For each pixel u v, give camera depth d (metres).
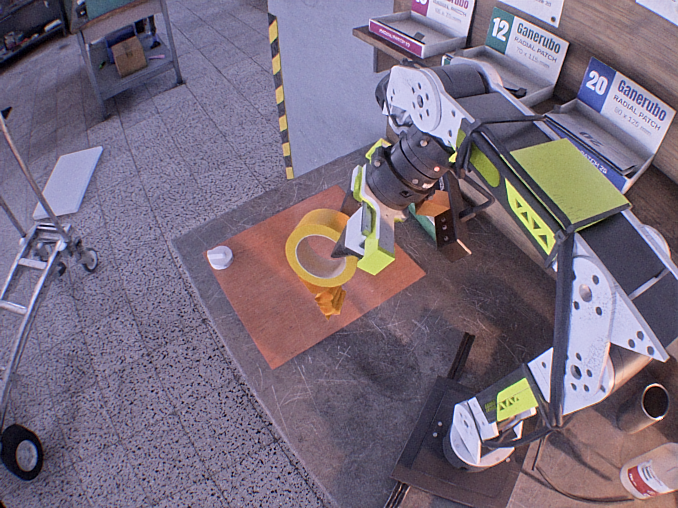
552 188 0.250
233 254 0.816
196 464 1.253
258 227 0.865
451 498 0.504
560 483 0.527
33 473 0.993
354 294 0.767
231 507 1.158
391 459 0.570
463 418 0.465
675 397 0.598
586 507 0.490
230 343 0.690
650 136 0.474
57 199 2.064
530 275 0.804
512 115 0.308
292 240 0.509
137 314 1.653
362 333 0.717
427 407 0.604
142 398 1.399
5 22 3.595
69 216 2.021
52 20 4.246
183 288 1.763
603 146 0.476
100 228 1.971
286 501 1.198
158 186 2.191
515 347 0.700
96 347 1.518
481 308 0.754
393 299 0.764
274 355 0.680
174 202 2.111
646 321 0.188
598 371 0.221
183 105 2.747
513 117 0.289
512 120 0.286
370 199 0.437
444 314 0.745
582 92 0.541
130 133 2.540
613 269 0.213
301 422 0.606
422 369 0.674
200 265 0.796
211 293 0.755
